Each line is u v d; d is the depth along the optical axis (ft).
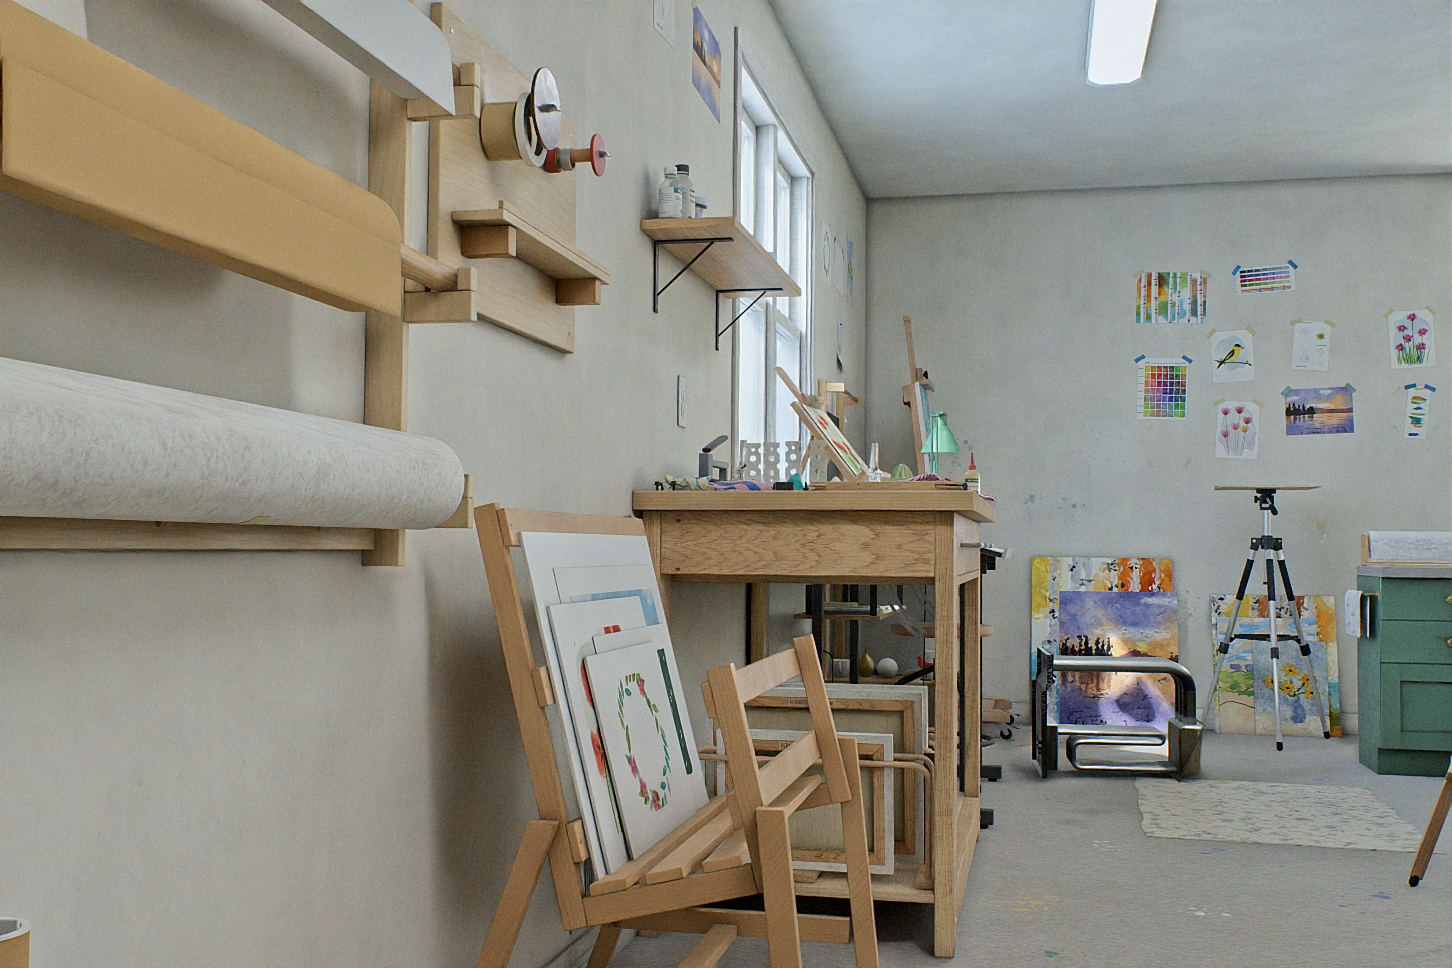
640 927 8.124
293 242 4.258
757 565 9.495
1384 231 20.774
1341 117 18.022
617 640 7.016
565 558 6.653
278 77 5.134
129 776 4.294
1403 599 16.680
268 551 5.065
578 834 5.996
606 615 6.970
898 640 18.604
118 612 4.243
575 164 7.749
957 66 16.228
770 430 14.772
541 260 7.371
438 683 6.492
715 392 12.021
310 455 4.344
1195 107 17.659
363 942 5.775
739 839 6.246
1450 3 14.272
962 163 20.294
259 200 4.074
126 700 4.280
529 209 7.479
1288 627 20.718
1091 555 21.467
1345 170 20.514
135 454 3.503
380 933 5.923
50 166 3.211
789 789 7.575
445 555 6.569
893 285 22.263
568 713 6.175
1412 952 9.363
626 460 9.438
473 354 6.894
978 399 21.915
